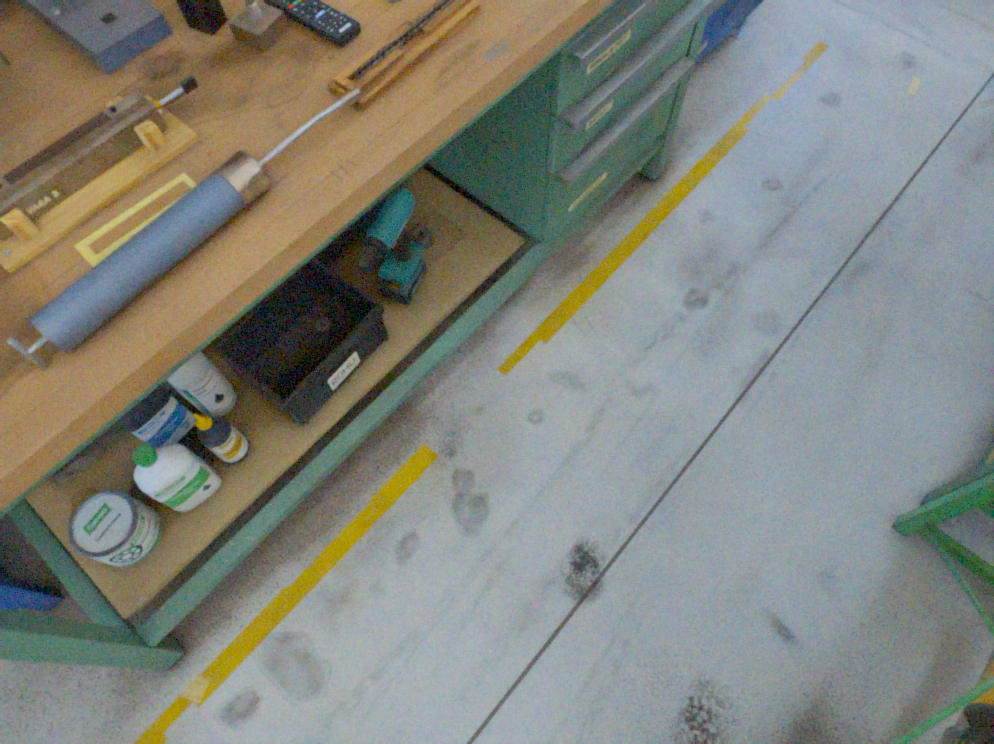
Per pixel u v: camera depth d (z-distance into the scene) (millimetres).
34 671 1452
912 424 1662
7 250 846
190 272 844
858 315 1803
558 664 1437
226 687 1430
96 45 986
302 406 1420
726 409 1690
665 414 1687
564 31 1061
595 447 1652
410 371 1557
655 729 1379
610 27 1188
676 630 1462
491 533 1564
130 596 1325
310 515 1591
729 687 1411
